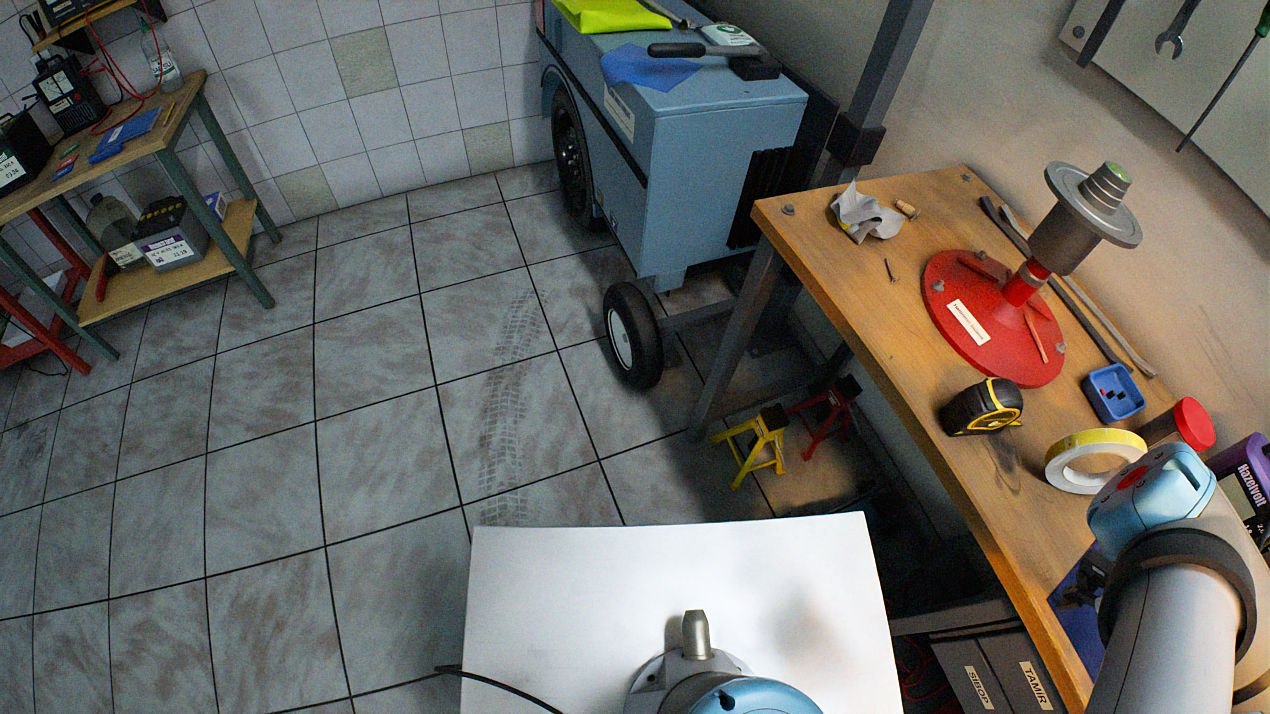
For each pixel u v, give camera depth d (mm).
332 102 1525
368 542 1151
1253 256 391
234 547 1088
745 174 1147
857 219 657
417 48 1508
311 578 1077
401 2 1358
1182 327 524
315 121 1547
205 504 1143
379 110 1630
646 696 337
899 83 866
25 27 735
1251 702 85
